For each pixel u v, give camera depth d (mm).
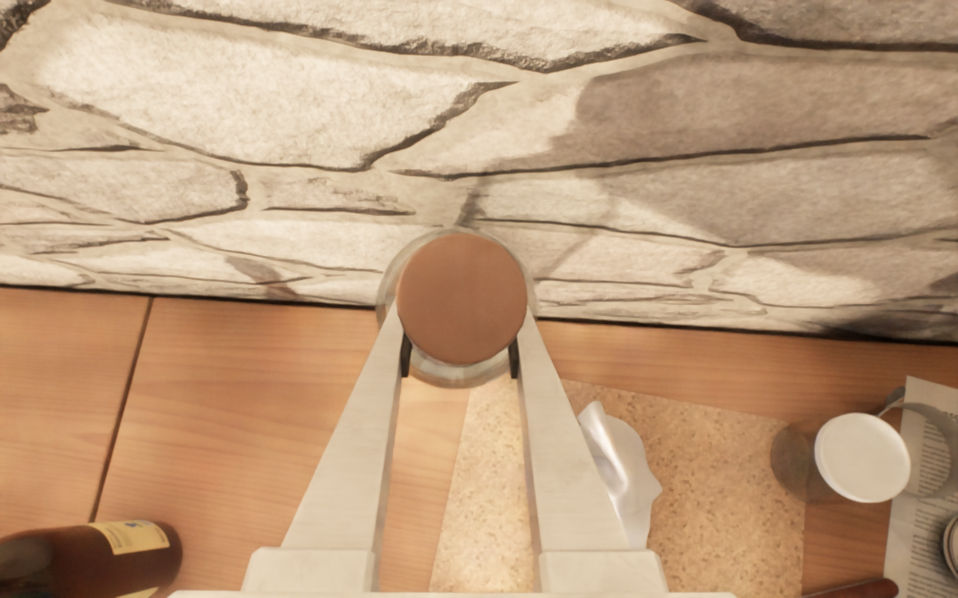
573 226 374
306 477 528
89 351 586
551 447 142
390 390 157
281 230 422
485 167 315
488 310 152
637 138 277
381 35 228
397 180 337
